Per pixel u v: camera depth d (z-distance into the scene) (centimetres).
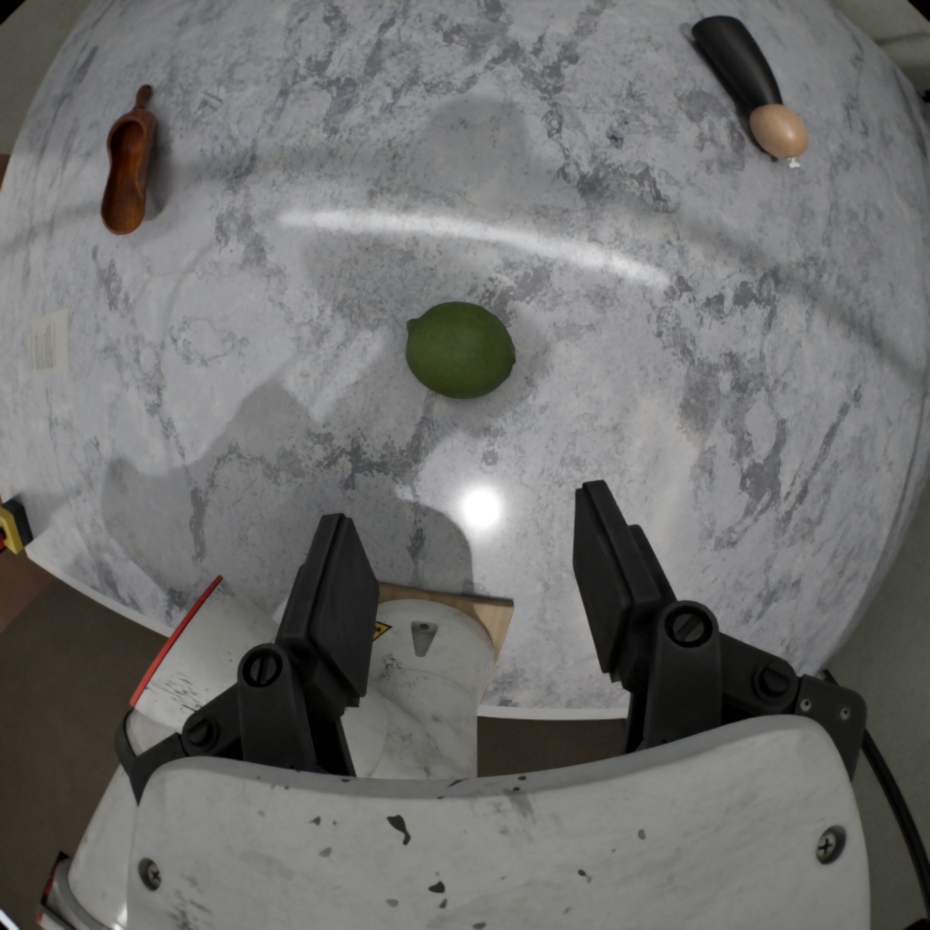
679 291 26.2
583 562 9.7
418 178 23.7
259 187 23.3
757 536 34.3
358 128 21.7
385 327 28.0
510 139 22.3
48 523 36.5
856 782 32.3
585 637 38.8
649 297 26.6
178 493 33.5
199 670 15.8
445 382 24.1
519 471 32.0
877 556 36.2
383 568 35.8
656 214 24.0
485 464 31.9
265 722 5.4
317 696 6.8
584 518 9.1
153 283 25.7
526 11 16.2
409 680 28.7
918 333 23.7
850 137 15.7
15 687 66.3
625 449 31.2
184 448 31.7
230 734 5.6
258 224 24.6
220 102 19.1
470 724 28.0
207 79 17.5
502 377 25.0
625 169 22.7
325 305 27.3
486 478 32.3
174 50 14.2
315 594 7.6
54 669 89.9
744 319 26.6
